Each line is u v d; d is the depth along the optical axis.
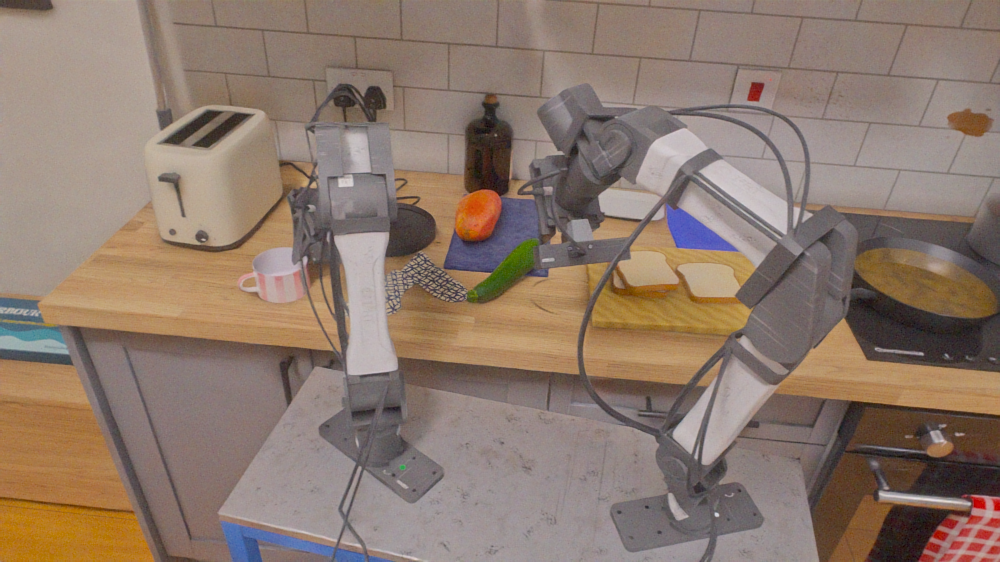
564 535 0.896
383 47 1.449
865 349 1.127
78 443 1.669
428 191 1.528
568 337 1.126
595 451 1.016
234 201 1.259
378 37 1.438
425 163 1.594
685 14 1.357
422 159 1.589
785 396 1.160
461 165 1.588
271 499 0.921
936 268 1.322
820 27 1.348
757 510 0.930
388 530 0.890
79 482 1.759
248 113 1.353
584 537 0.895
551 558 0.867
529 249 1.242
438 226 1.403
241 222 1.291
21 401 1.582
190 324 1.127
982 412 1.079
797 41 1.367
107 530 1.817
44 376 1.630
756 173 1.533
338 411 1.059
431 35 1.426
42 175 1.721
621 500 0.946
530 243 1.252
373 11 1.409
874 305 1.213
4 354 1.660
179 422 1.341
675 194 0.704
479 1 1.379
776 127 1.469
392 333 1.113
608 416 1.214
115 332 1.208
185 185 1.208
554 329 1.141
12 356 1.662
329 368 1.178
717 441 0.798
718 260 1.310
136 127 1.621
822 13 1.333
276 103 1.543
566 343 1.113
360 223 0.828
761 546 0.896
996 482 1.160
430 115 1.526
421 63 1.461
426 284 1.222
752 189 0.673
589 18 1.378
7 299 1.812
